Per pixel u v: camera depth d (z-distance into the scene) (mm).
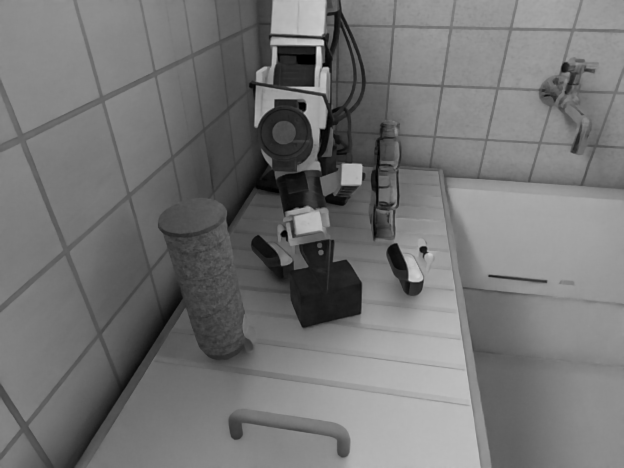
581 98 781
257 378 455
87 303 399
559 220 849
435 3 740
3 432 320
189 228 372
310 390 442
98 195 401
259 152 885
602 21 713
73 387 391
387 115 858
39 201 333
